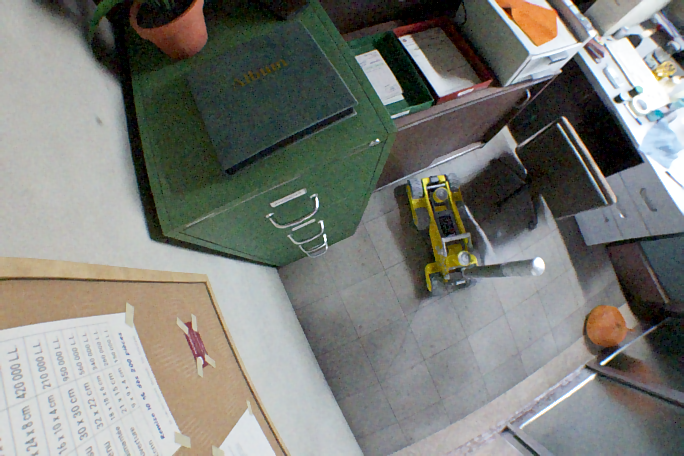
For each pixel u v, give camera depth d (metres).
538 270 0.907
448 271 1.623
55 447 0.184
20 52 0.313
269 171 0.533
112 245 0.395
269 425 0.611
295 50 0.532
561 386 1.654
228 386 0.538
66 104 0.369
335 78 0.520
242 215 0.618
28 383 0.185
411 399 1.674
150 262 0.492
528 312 1.753
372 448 1.619
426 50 1.044
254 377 0.723
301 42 0.536
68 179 0.334
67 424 0.198
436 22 1.046
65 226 0.303
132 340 0.334
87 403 0.223
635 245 1.565
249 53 0.533
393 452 1.611
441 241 1.657
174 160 0.538
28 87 0.306
